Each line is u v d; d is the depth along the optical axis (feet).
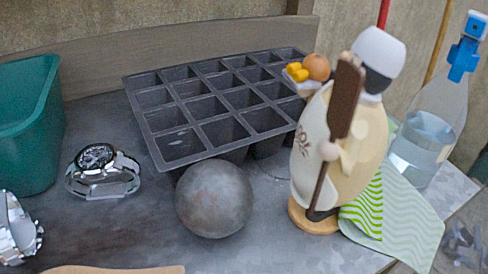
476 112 4.804
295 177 0.811
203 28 1.551
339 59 0.539
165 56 1.546
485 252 3.775
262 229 0.910
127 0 1.490
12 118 1.177
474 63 0.792
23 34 1.296
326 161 0.638
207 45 1.627
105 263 0.754
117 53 1.403
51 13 1.317
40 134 0.818
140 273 0.737
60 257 0.741
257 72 1.504
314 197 0.714
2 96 1.107
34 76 1.143
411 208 0.961
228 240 0.868
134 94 1.197
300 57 1.720
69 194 0.937
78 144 1.153
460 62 0.736
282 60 1.608
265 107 1.193
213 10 1.778
